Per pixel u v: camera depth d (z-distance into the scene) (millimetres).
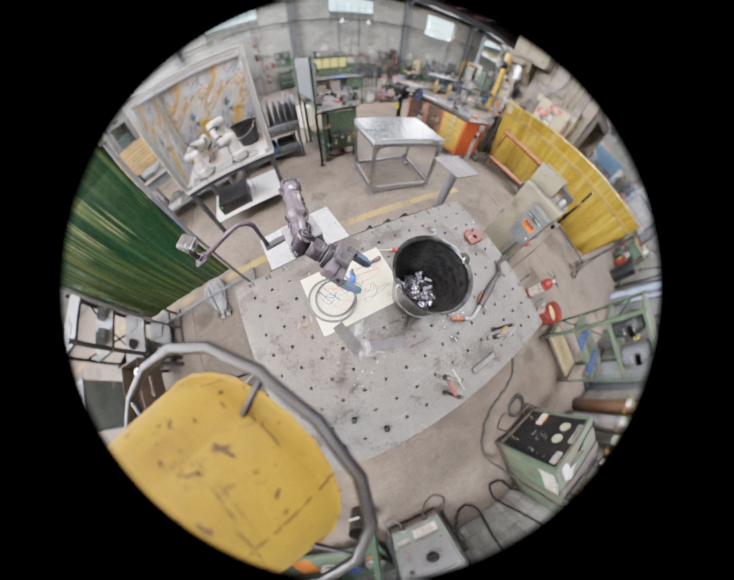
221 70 731
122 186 347
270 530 57
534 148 1710
